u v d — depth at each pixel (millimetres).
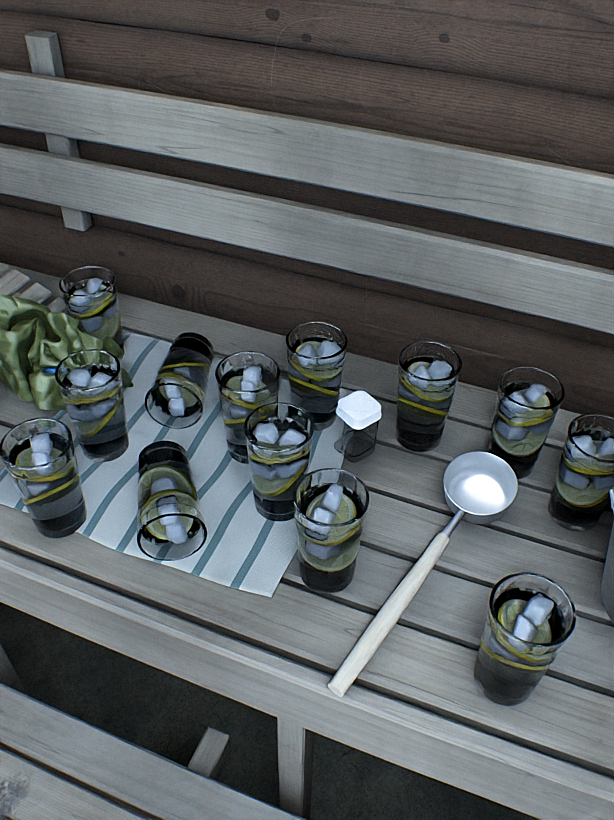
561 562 972
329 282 1244
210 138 1081
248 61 1044
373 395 1212
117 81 1141
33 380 1153
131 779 1164
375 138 988
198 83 1094
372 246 1095
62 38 1130
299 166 1056
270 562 965
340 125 1008
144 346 1283
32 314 1210
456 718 834
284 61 1026
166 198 1181
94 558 966
